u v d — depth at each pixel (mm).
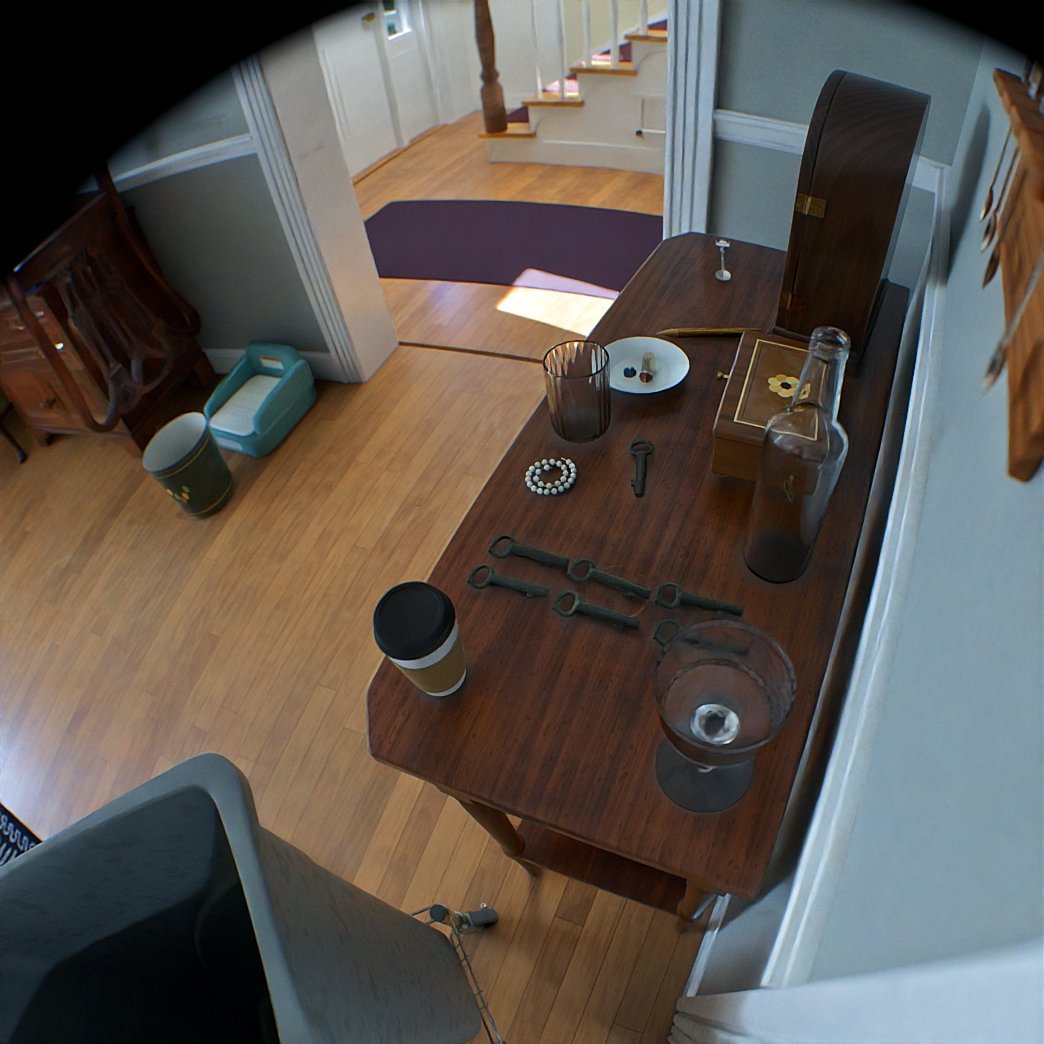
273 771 1385
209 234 1290
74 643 1516
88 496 1721
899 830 297
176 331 1505
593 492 681
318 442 1723
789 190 943
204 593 1552
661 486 683
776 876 674
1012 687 209
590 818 566
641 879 1068
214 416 1669
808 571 647
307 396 1728
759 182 947
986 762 214
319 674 1464
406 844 1333
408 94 2368
